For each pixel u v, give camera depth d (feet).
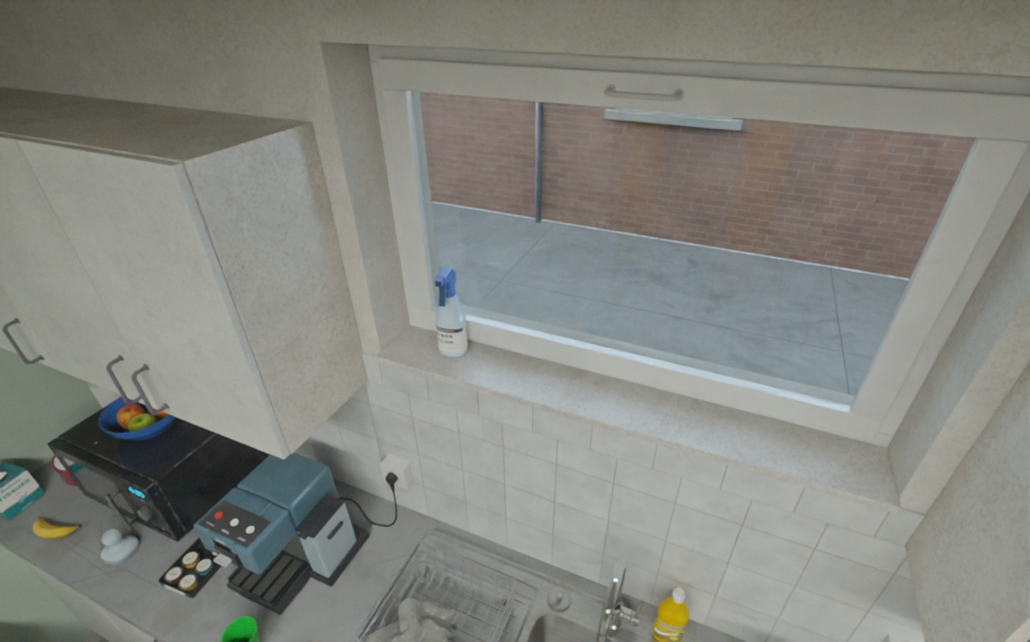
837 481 3.351
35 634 6.567
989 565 2.499
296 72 3.383
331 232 3.935
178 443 5.330
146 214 3.057
